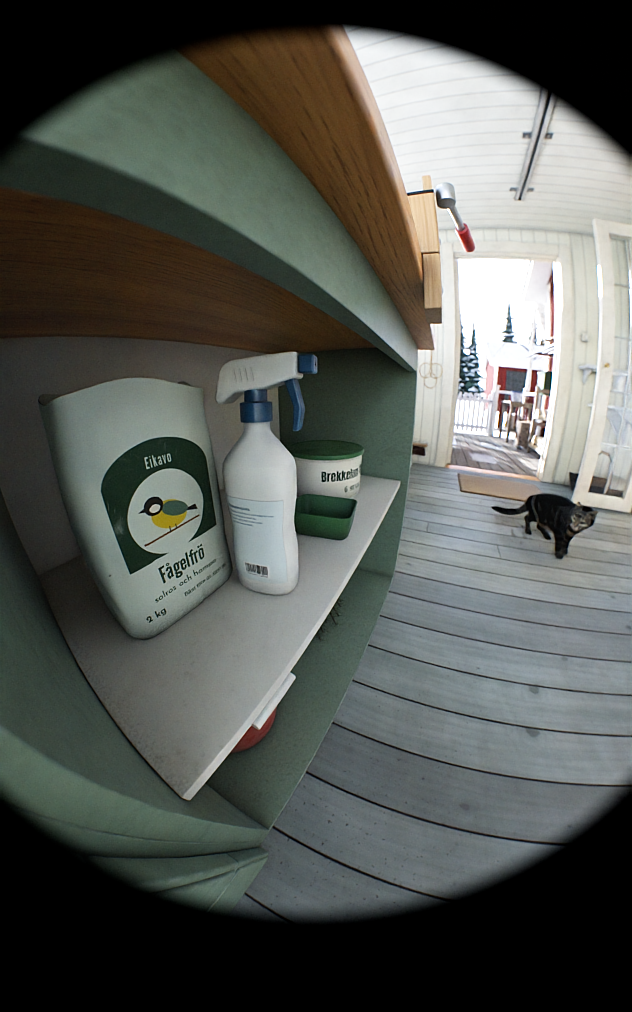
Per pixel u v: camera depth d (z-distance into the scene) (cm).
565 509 82.5
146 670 16.5
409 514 136.2
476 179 90.2
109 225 8.8
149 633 19.2
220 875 5.4
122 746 8.5
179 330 34.5
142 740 10.9
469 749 31.1
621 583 60.7
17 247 7.0
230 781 23.4
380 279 20.2
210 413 52.5
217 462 56.6
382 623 68.3
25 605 10.0
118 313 22.5
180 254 14.0
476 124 51.6
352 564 32.4
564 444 162.4
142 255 12.9
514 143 54.4
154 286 18.3
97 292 16.3
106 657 16.7
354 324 18.0
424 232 17.8
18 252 7.4
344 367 61.6
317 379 66.0
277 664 18.7
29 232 6.5
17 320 15.3
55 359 24.3
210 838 7.3
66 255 9.9
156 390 17.9
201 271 17.3
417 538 112.6
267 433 23.1
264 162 5.8
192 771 9.7
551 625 55.3
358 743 36.6
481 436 408.9
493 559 91.8
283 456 23.0
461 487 170.7
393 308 26.2
